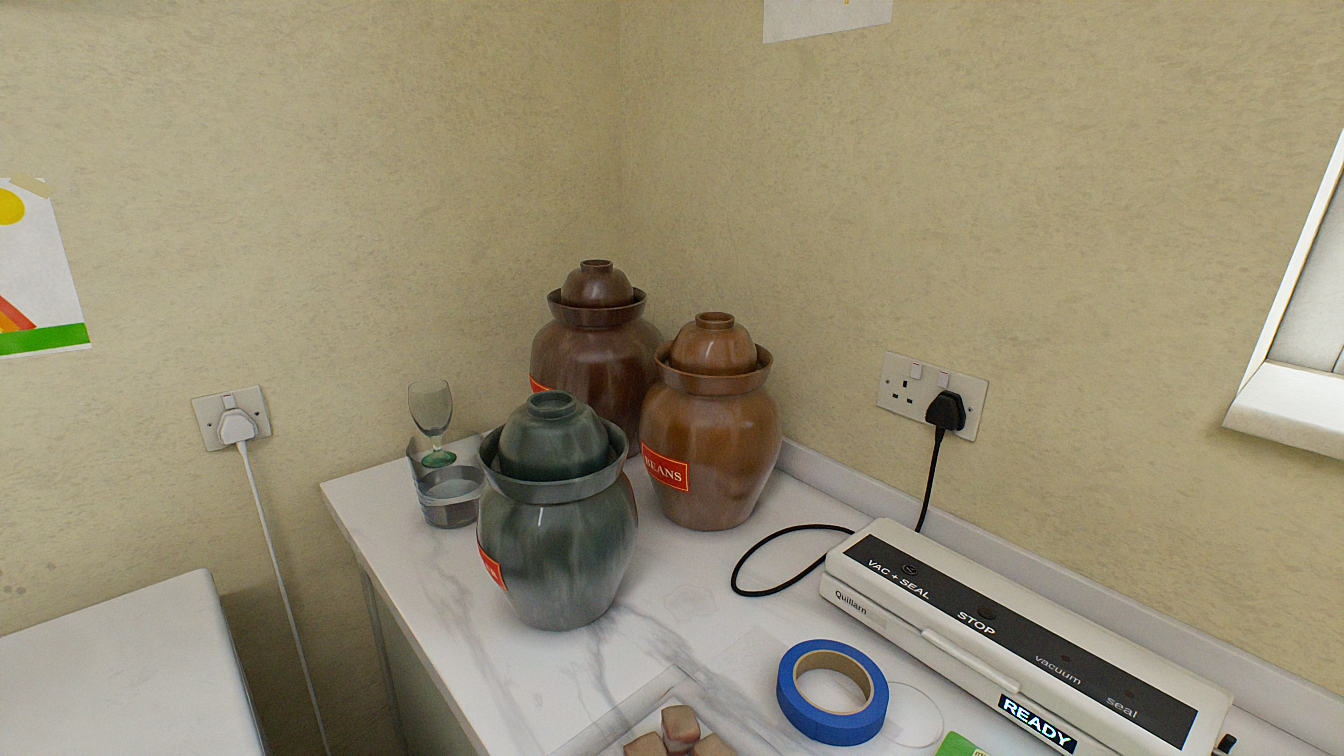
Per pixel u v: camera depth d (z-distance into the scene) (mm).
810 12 852
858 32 809
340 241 954
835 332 951
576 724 626
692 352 836
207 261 854
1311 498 585
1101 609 736
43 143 718
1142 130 614
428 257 1050
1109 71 622
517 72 1051
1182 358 634
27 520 812
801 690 668
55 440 806
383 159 958
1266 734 625
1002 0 677
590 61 1131
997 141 716
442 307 1092
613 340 1002
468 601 782
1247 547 631
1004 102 700
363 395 1049
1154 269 634
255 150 851
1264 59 538
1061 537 769
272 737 1130
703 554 874
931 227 799
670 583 819
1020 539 810
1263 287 575
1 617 824
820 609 779
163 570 934
